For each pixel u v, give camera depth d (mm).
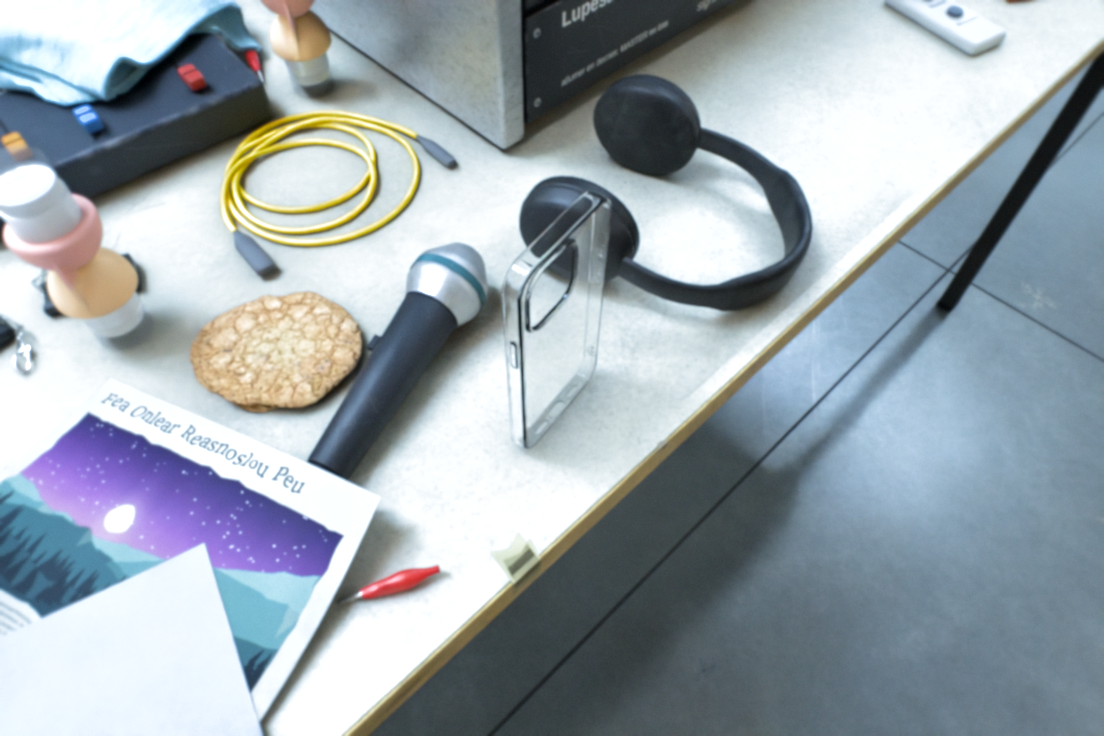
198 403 467
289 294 504
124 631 378
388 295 520
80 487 424
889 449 1302
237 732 353
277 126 625
